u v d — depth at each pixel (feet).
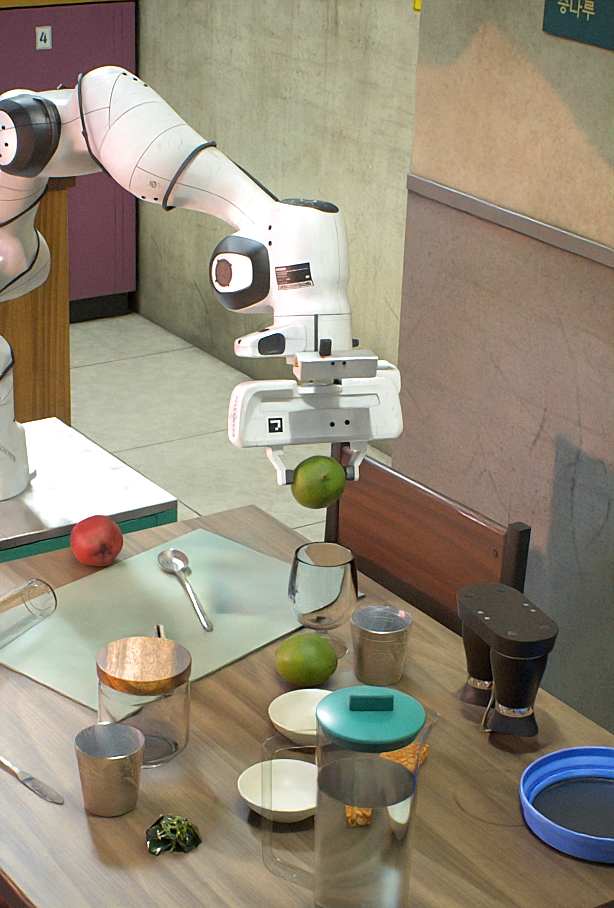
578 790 6.596
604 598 8.861
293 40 15.532
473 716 7.066
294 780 6.547
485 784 6.637
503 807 6.507
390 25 14.407
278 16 15.641
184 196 7.597
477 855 6.237
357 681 7.279
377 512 8.221
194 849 6.211
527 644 6.574
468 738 6.919
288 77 15.705
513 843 6.309
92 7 17.183
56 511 9.012
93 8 17.192
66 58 17.229
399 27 14.320
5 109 7.750
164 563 8.111
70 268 18.051
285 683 7.245
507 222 8.858
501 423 9.235
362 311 15.517
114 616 7.678
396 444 10.022
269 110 16.048
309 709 7.002
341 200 15.436
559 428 8.876
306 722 6.944
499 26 8.651
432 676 7.336
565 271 8.609
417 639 7.611
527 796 6.513
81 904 5.916
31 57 17.035
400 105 14.512
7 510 9.003
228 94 16.537
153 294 18.438
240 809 6.437
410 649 7.532
